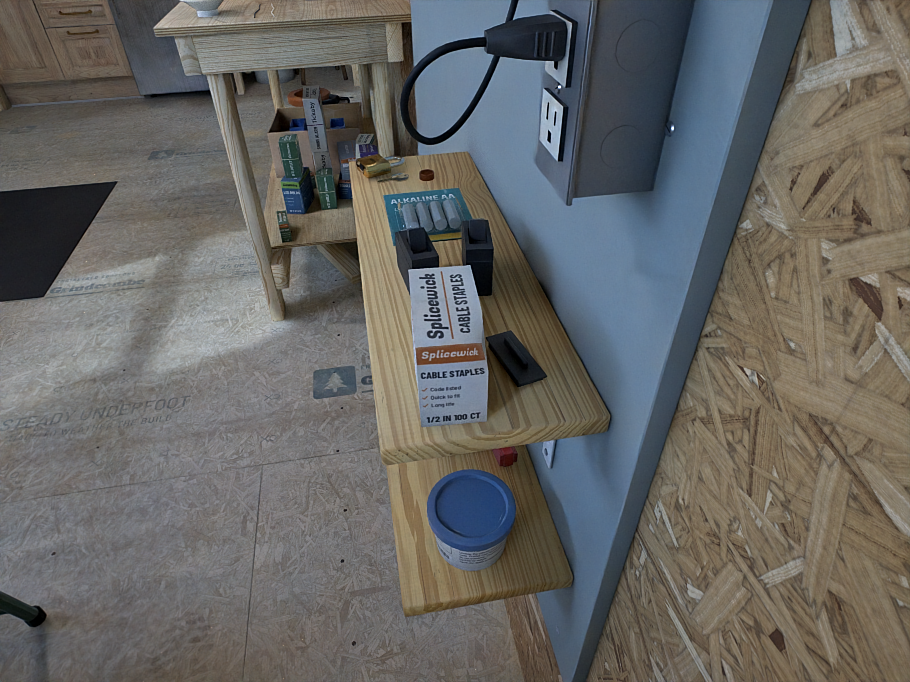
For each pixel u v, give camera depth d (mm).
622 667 517
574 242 452
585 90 277
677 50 276
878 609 226
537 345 482
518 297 536
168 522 1276
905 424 204
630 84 282
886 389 210
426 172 751
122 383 1629
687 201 289
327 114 2327
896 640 219
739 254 283
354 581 1161
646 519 427
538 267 555
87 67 3522
